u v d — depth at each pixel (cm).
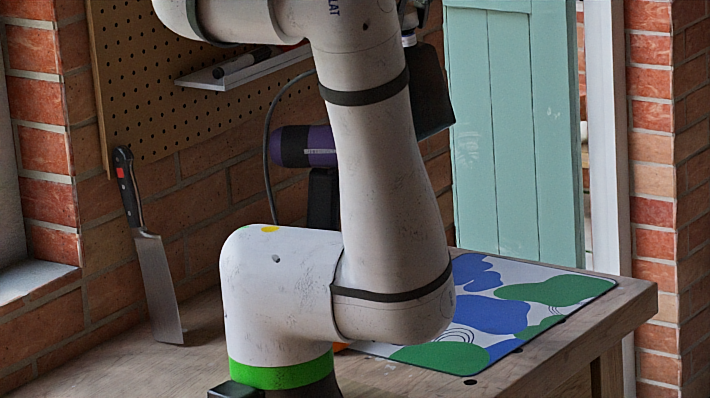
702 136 444.4
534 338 276.1
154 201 293.3
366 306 236.0
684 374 450.3
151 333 288.5
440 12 350.8
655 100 433.1
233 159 307.9
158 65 286.6
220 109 299.4
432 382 264.1
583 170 613.1
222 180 305.7
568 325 279.8
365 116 222.9
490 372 265.9
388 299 233.6
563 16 429.9
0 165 281.6
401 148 226.5
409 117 226.9
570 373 274.3
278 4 219.1
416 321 235.3
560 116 437.6
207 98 296.6
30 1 273.4
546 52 435.3
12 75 280.3
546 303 287.8
